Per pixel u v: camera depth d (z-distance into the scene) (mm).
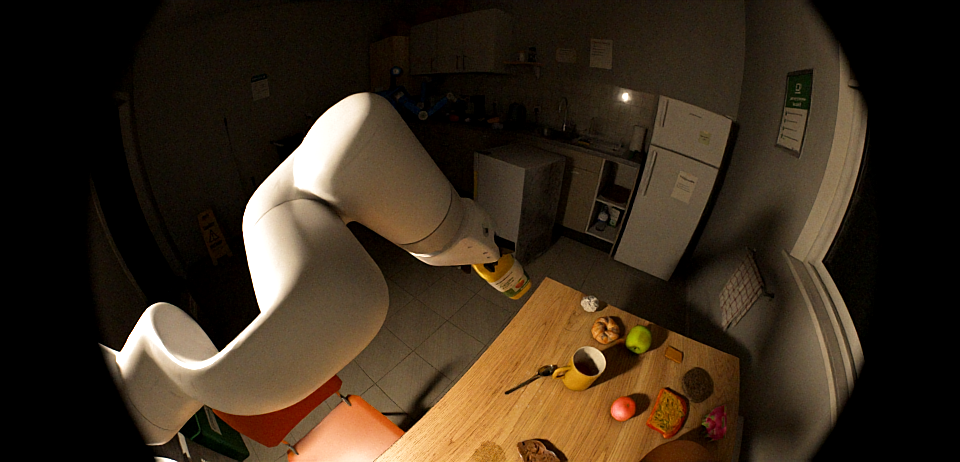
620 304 1642
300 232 104
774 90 612
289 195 121
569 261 2059
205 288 1388
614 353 584
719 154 1147
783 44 374
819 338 189
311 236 105
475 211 242
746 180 1046
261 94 1815
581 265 2016
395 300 1646
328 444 513
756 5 477
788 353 320
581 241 2274
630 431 390
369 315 110
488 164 1642
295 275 86
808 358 213
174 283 685
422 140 2844
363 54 2653
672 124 1287
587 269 1974
